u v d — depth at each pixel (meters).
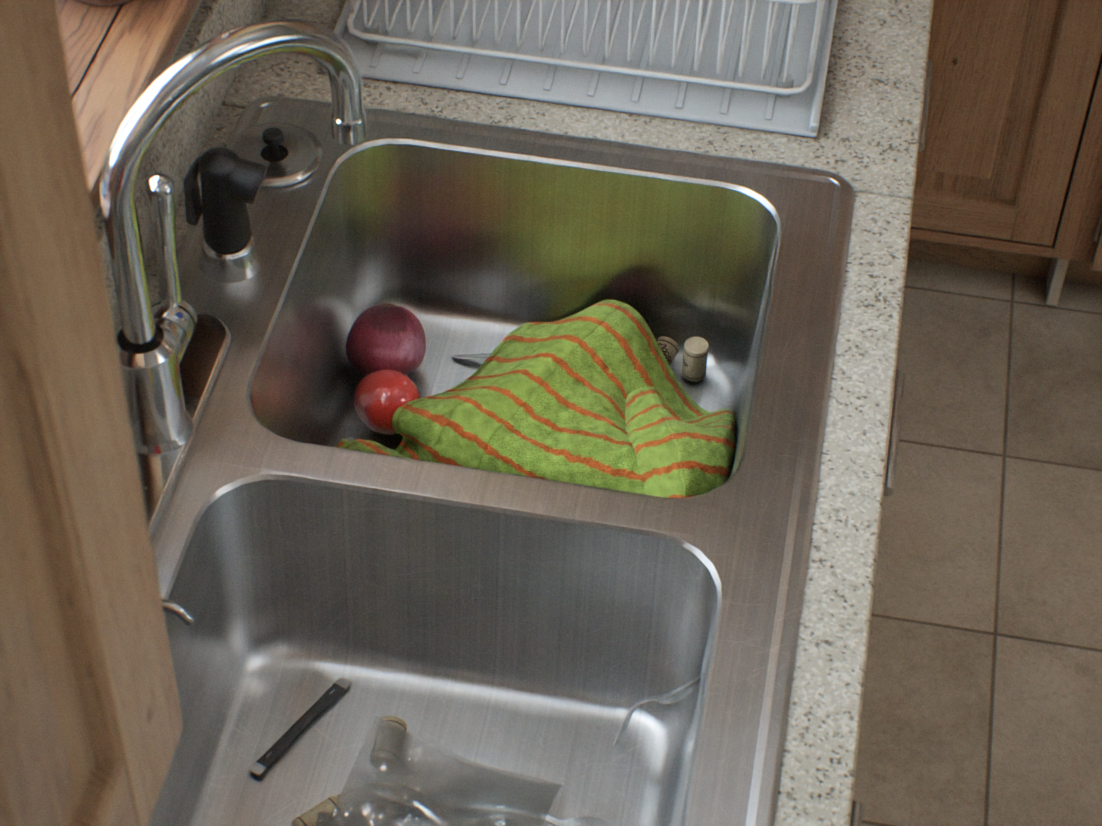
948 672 2.638
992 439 2.908
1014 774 2.538
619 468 1.789
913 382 2.978
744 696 1.480
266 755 1.660
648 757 1.673
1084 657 2.659
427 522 1.613
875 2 2.040
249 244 1.748
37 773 0.722
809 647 1.514
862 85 1.953
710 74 1.948
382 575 1.662
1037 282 3.123
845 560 1.569
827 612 1.536
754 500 1.603
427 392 1.939
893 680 2.627
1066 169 2.890
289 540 1.653
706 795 1.425
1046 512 2.820
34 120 0.629
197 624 1.602
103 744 0.803
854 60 1.978
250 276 1.755
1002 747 2.564
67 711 0.758
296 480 1.609
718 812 1.416
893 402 1.817
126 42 1.633
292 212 1.811
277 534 1.649
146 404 1.571
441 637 1.699
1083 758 2.556
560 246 1.927
